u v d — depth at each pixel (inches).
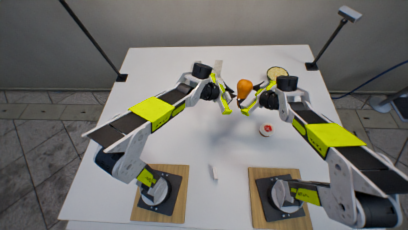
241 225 22.93
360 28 39.98
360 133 56.68
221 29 42.78
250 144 28.77
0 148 61.59
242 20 40.18
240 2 36.57
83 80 65.53
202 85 18.50
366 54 46.93
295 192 16.00
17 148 61.20
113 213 24.56
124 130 11.34
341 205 10.35
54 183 53.96
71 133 63.12
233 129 30.41
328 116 30.66
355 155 10.34
